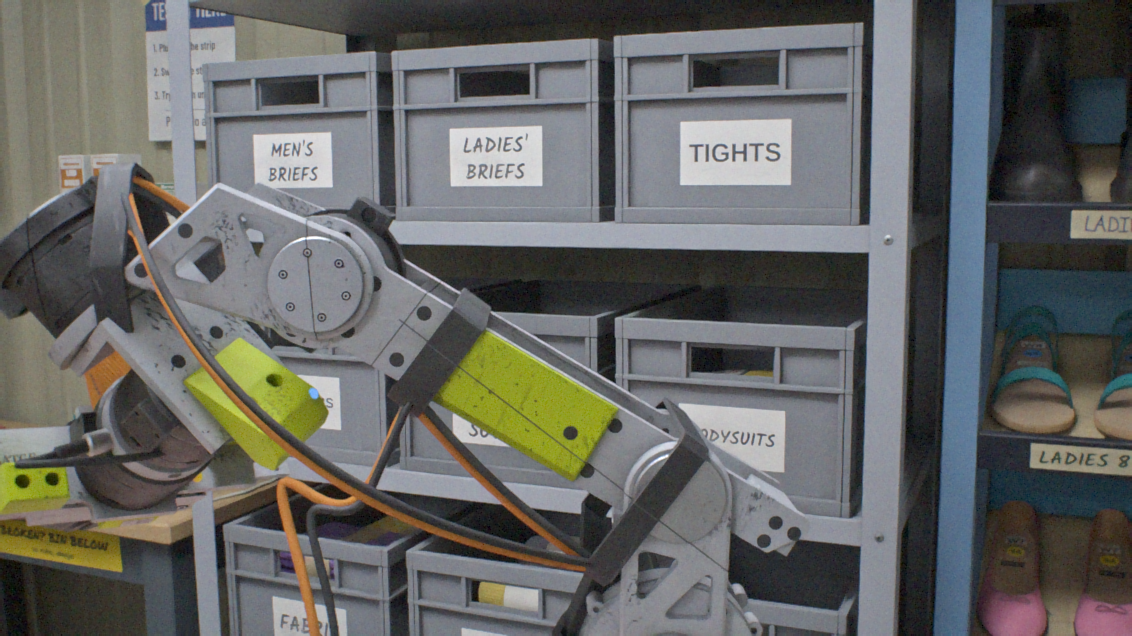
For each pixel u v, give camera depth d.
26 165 2.355
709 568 0.506
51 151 2.324
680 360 1.301
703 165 1.256
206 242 0.539
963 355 1.251
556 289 1.789
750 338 1.254
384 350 0.498
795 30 1.189
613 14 1.690
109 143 2.224
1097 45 1.530
